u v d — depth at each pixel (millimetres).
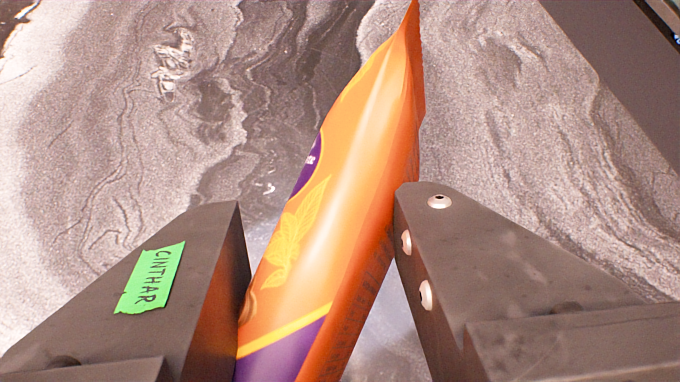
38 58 434
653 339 64
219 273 107
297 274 119
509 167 425
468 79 456
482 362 63
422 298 96
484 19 484
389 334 368
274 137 421
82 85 427
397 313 374
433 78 454
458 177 419
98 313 92
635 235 410
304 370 118
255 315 119
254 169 409
